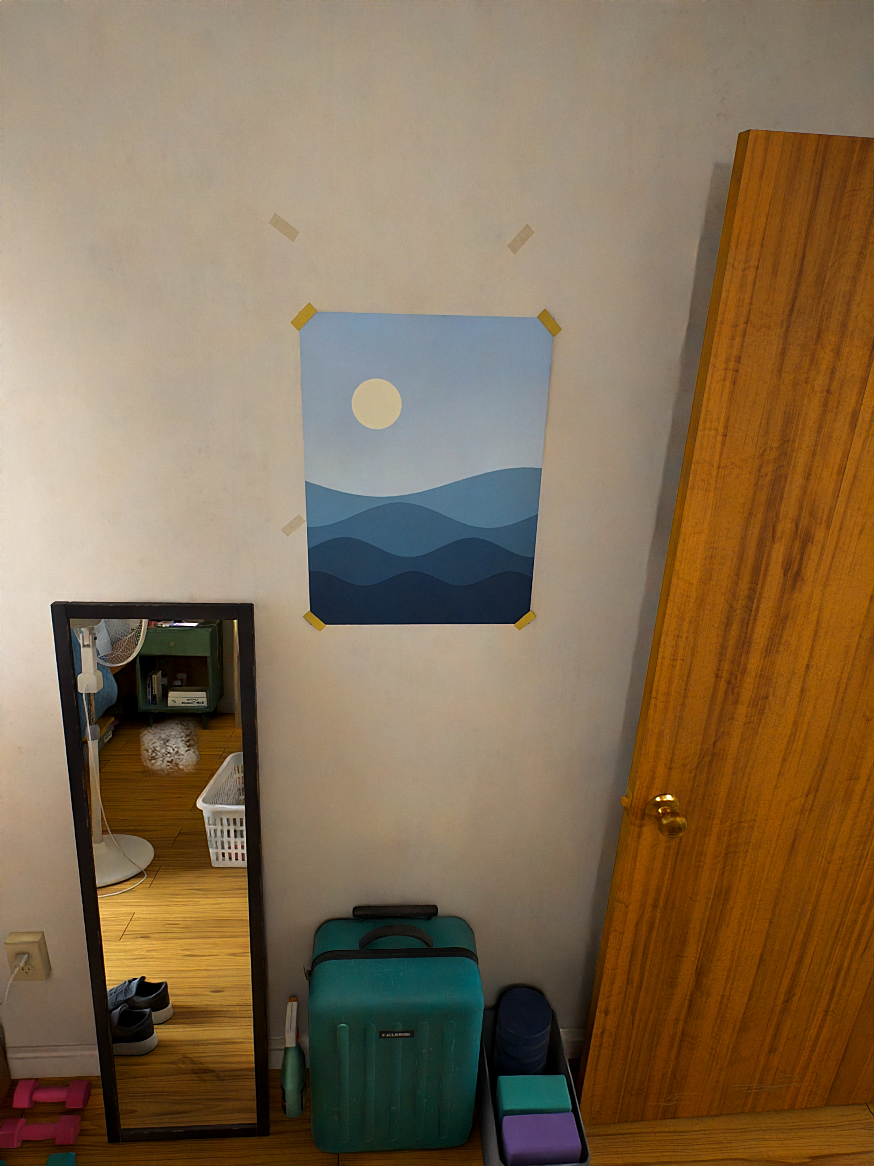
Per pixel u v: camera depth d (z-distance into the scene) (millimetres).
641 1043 1711
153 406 1286
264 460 1334
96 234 1181
